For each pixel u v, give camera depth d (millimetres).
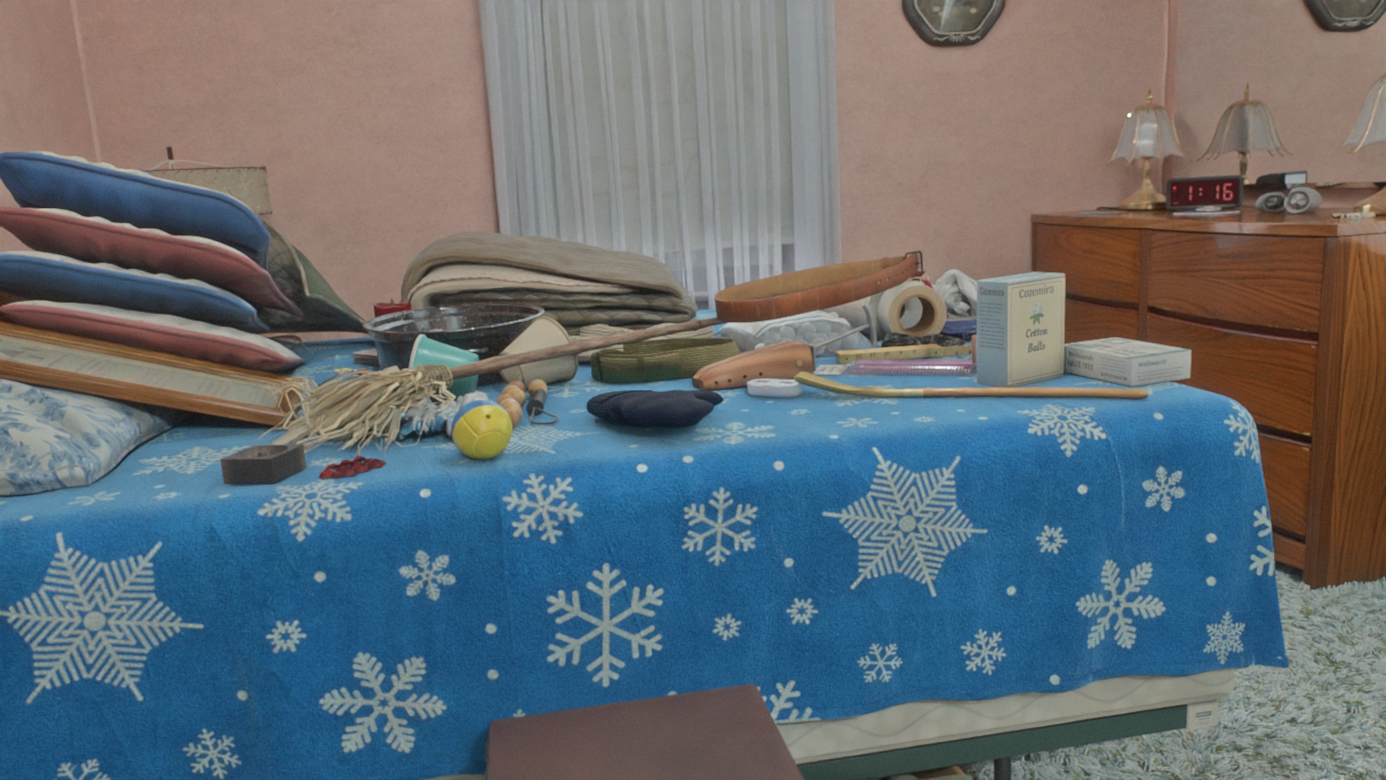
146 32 2829
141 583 1156
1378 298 2176
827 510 1291
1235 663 1416
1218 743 1731
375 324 1974
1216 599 1396
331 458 1364
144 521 1171
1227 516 1386
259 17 2873
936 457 1314
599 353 1769
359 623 1209
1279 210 2649
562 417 1531
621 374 1741
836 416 1435
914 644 1338
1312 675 1948
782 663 1314
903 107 3249
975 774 1678
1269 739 1732
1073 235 3067
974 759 1436
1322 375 2207
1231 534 1388
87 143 2800
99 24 2805
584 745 1033
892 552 1309
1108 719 1464
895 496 1303
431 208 3051
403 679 1227
